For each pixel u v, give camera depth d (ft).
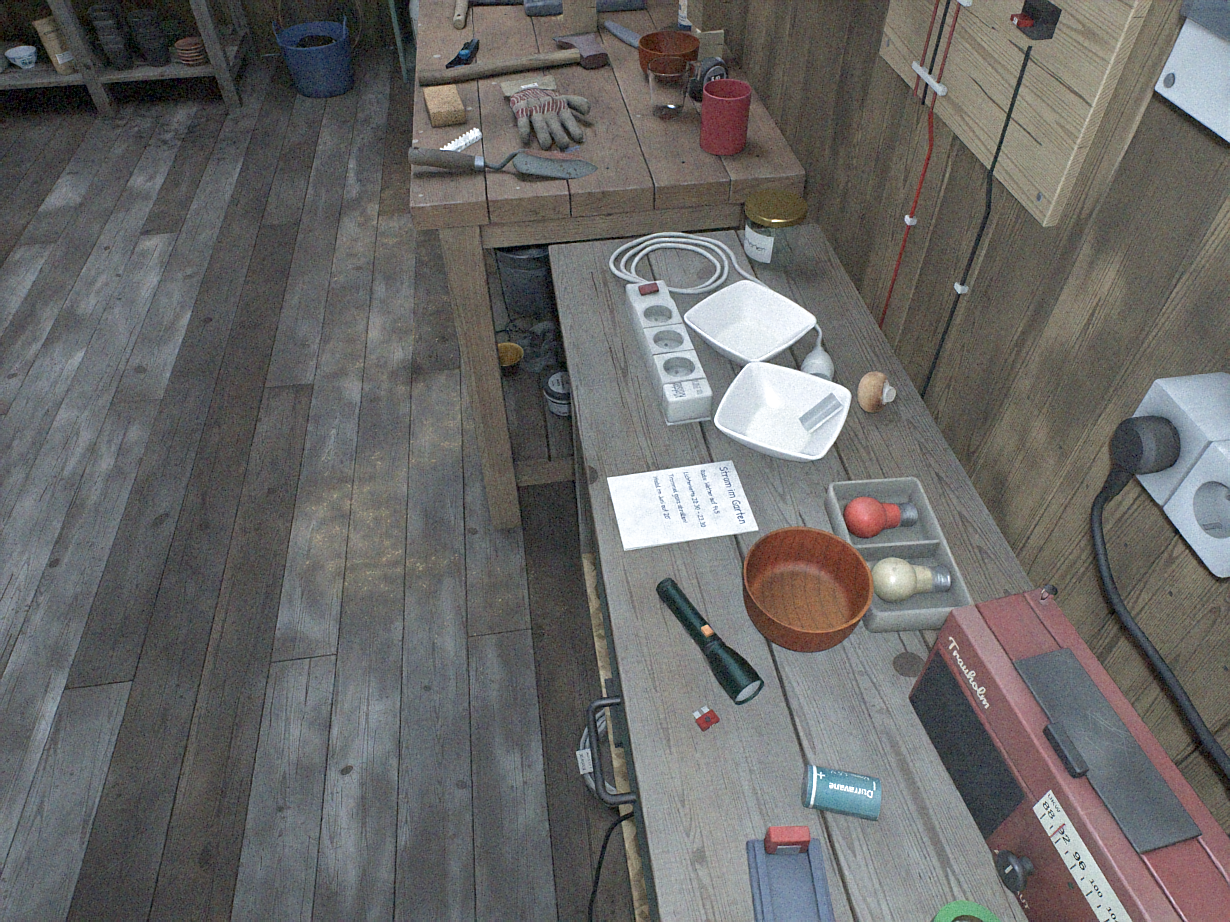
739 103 4.441
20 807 5.048
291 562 6.297
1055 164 2.424
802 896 2.083
